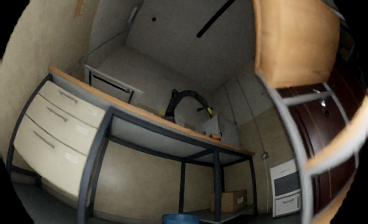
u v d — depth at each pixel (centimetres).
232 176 146.2
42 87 33.0
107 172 82.6
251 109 169.2
